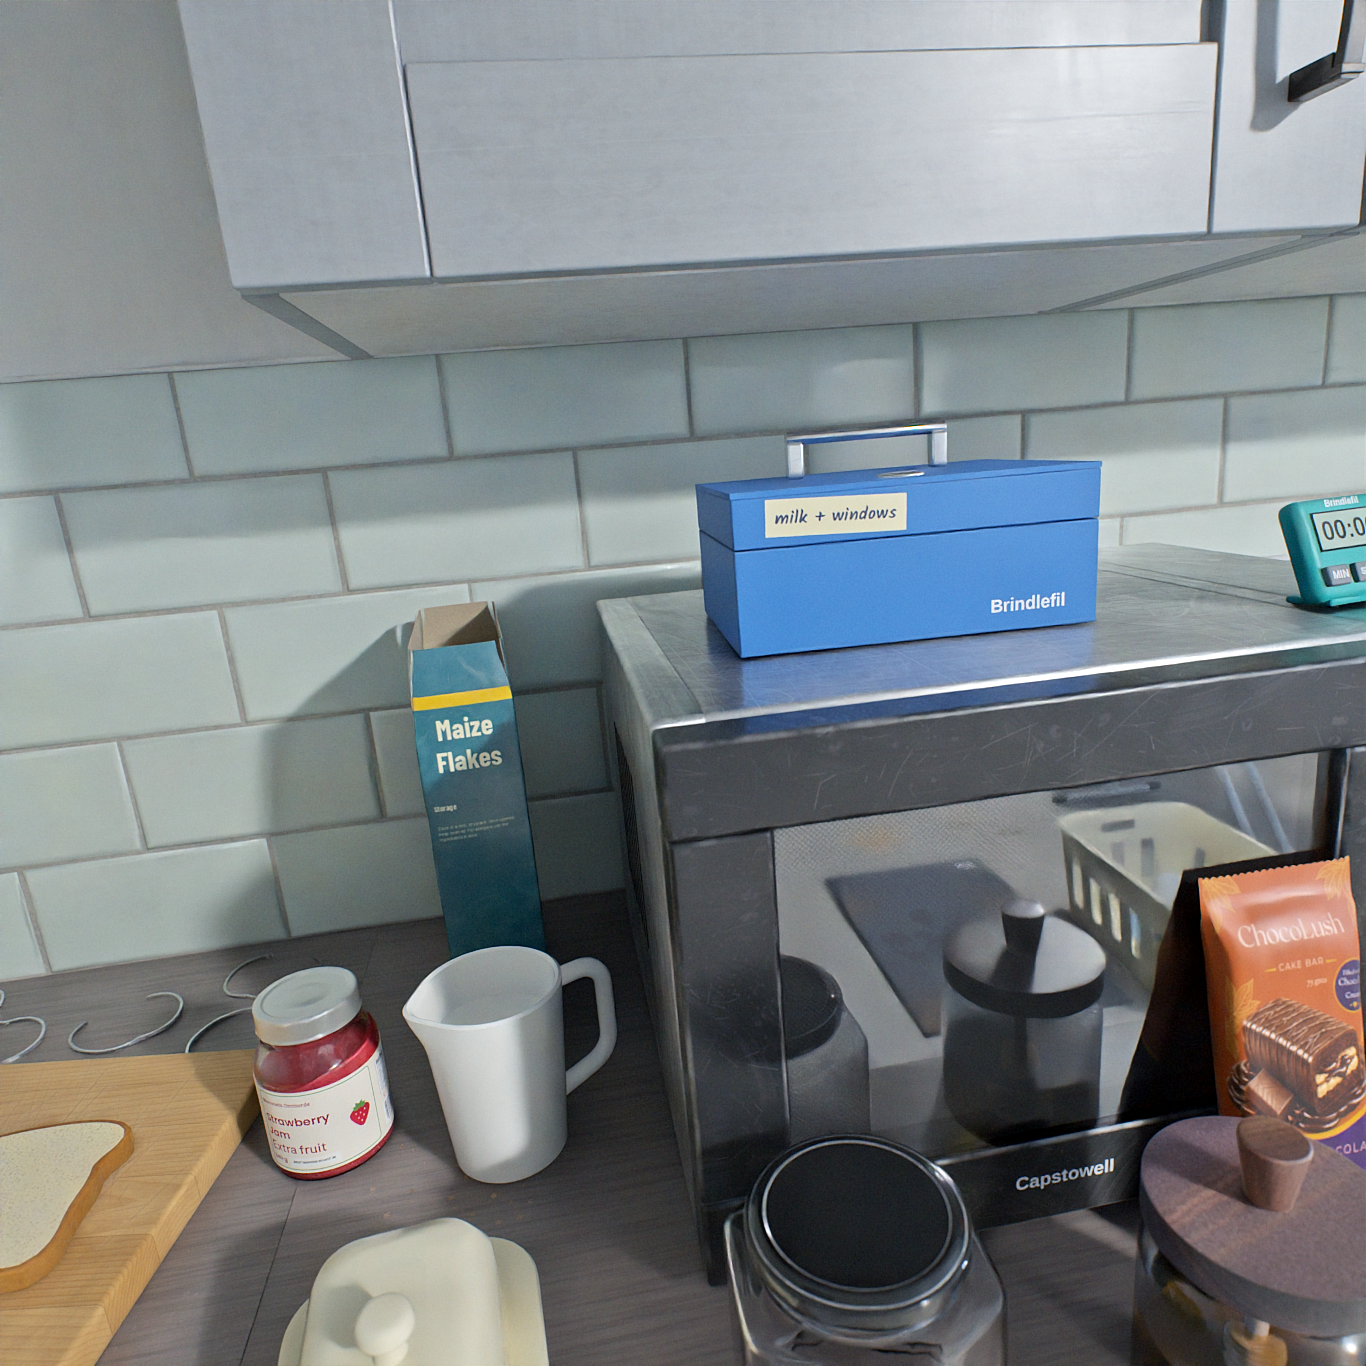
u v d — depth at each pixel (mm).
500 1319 416
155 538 738
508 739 604
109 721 766
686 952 395
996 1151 449
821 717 392
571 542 791
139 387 710
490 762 604
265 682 778
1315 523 499
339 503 754
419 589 782
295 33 411
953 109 463
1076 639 481
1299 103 490
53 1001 767
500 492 772
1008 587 501
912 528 487
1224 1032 425
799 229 465
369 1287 403
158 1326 462
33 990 787
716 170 452
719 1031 407
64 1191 509
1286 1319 321
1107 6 473
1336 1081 423
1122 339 827
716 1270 438
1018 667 437
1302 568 500
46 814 775
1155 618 514
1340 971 421
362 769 810
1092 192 484
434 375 742
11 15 649
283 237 429
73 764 769
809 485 488
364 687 793
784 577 486
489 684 593
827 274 520
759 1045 412
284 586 763
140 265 698
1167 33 481
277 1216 525
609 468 782
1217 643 450
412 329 598
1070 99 471
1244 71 482
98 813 782
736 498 473
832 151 459
